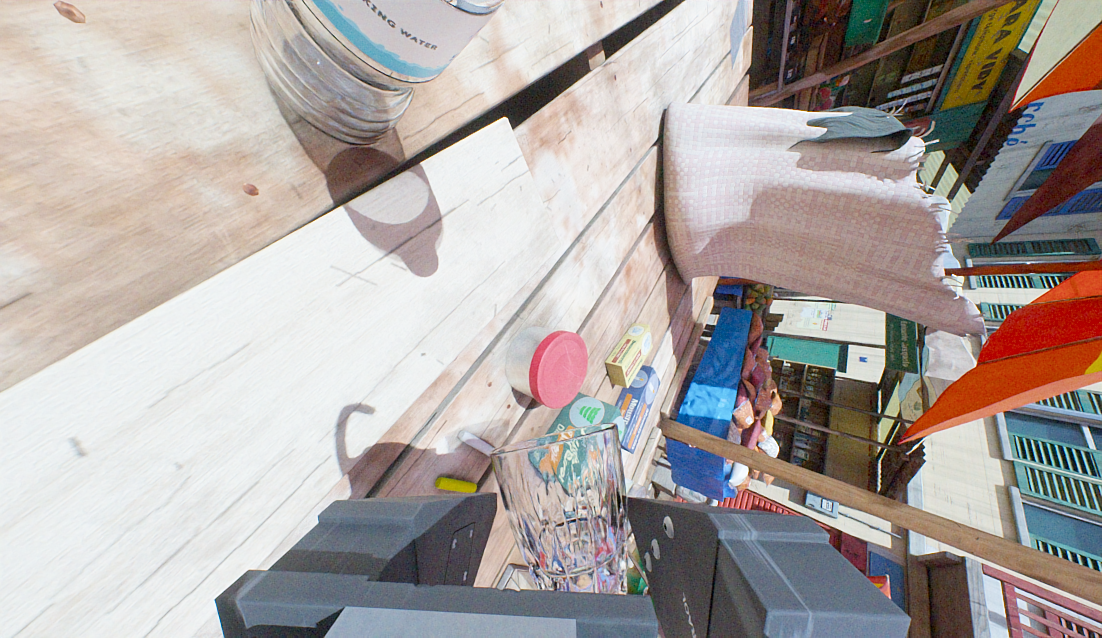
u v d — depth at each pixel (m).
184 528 0.130
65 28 0.099
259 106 0.136
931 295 0.410
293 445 0.155
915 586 3.155
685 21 0.470
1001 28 2.857
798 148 0.389
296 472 0.159
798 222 0.425
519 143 0.256
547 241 0.283
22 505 0.100
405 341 0.192
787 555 0.056
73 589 0.111
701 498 3.241
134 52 0.110
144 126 0.114
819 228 0.416
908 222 0.360
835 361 5.145
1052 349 1.398
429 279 0.198
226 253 0.136
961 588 2.712
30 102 0.097
